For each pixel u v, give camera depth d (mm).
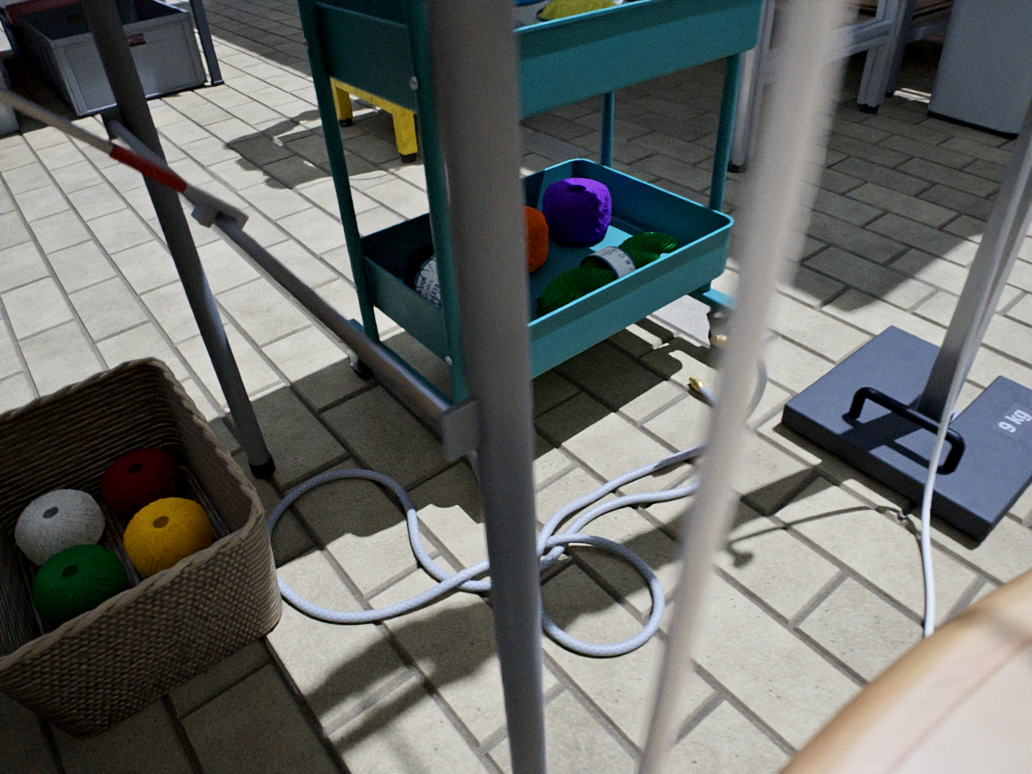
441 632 701
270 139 1818
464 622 709
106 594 696
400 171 1598
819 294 1139
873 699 227
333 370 1038
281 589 735
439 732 623
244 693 657
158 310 1189
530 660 391
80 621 541
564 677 664
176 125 1936
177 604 597
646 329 1083
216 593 622
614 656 673
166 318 1168
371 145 1732
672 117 1802
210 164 1693
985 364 985
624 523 797
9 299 1244
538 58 585
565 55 601
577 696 649
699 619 138
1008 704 220
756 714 623
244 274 1268
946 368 812
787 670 653
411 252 957
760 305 93
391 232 922
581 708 635
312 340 1099
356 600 737
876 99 1749
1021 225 685
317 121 1895
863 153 1580
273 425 950
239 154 1747
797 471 845
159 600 581
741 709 631
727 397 103
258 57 2470
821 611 698
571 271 852
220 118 1959
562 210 971
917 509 791
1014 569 721
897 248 1244
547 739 614
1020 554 735
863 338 1044
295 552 788
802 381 974
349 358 1000
